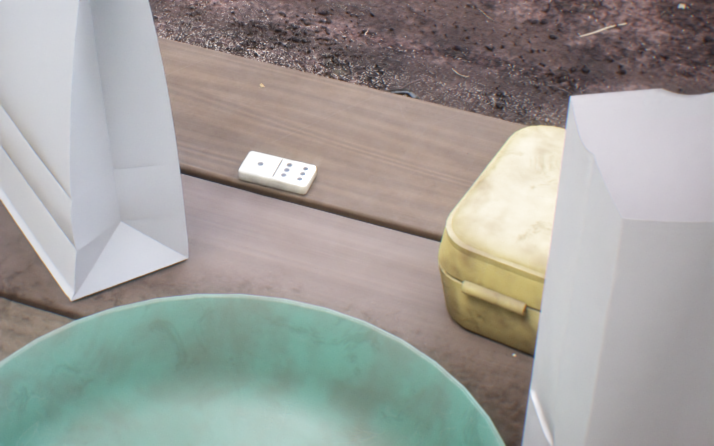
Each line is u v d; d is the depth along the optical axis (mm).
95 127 1095
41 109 1091
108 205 1128
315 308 1012
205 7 2706
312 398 1025
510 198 1100
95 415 1020
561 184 866
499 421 1058
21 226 1196
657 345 818
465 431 957
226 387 1034
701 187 888
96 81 1085
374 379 1004
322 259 1172
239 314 1023
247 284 1155
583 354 847
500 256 1066
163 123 1102
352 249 1179
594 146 864
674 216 897
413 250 1177
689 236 778
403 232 1199
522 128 1273
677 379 832
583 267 836
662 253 785
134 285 1156
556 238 878
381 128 1276
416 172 1238
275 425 1026
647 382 833
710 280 794
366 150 1257
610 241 794
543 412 938
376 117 1286
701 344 818
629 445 860
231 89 1314
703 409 845
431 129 1274
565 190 855
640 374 830
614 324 813
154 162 1120
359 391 1011
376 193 1221
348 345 1008
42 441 1003
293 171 1228
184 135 1273
